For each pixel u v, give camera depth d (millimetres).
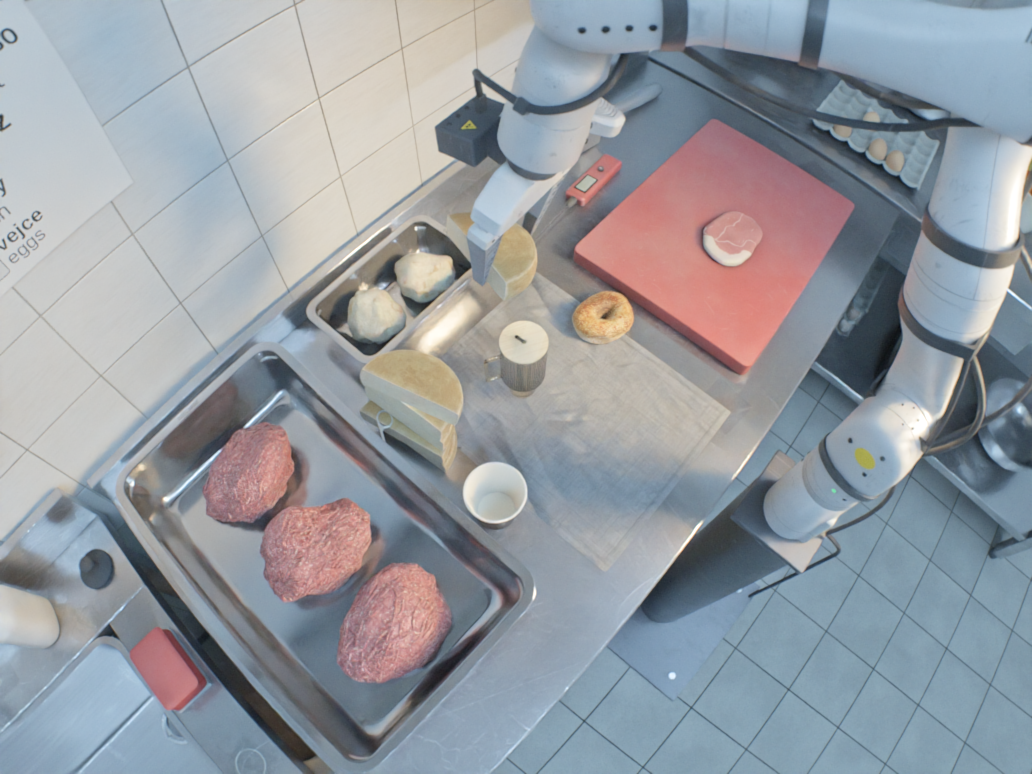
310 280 974
